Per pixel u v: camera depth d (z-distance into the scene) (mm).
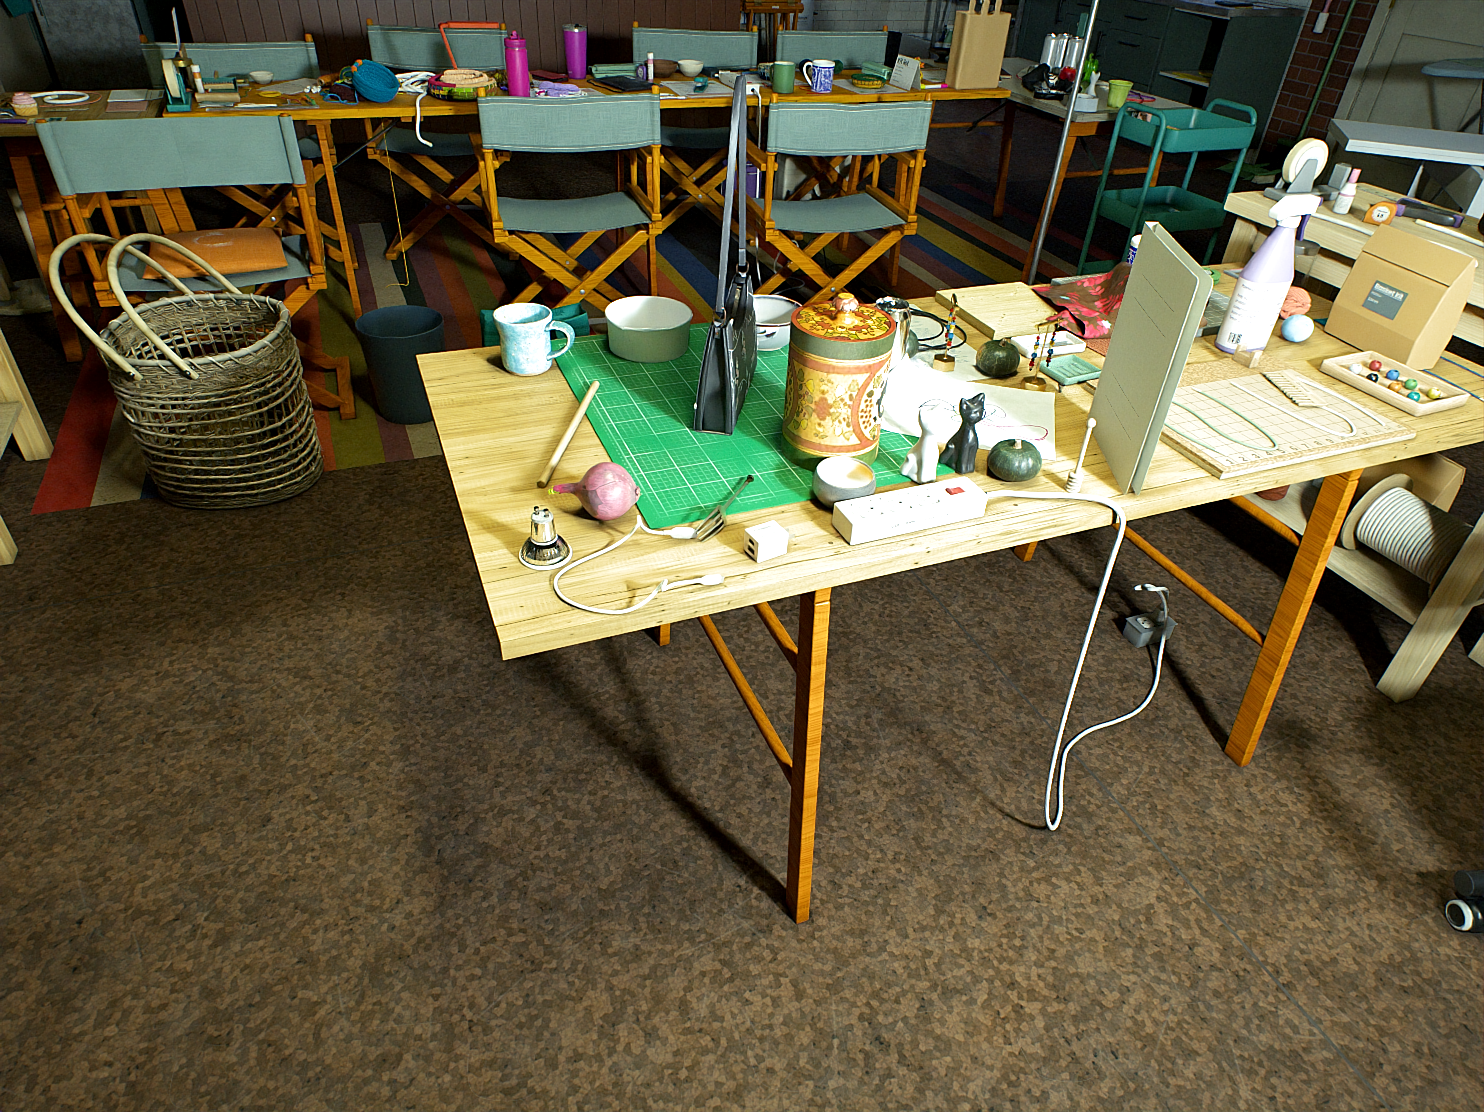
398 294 3694
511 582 1077
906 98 3583
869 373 1219
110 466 2589
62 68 6065
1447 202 5149
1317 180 5806
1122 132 3454
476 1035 1387
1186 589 2365
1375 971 1539
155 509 2434
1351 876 1688
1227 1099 1364
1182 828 1757
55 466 2576
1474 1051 1439
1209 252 3678
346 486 2565
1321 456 1407
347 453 2704
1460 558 1876
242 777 1750
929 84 3752
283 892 1561
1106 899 1625
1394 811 1814
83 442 2684
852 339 1190
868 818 1741
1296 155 2091
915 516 1183
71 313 2061
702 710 1945
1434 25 5059
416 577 2257
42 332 3261
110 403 2876
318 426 2822
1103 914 1601
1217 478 1347
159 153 2348
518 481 1252
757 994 1458
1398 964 1551
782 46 4297
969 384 1553
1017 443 1289
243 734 1834
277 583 2214
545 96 3161
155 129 2318
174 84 2731
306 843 1640
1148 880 1661
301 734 1841
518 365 1492
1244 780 1860
